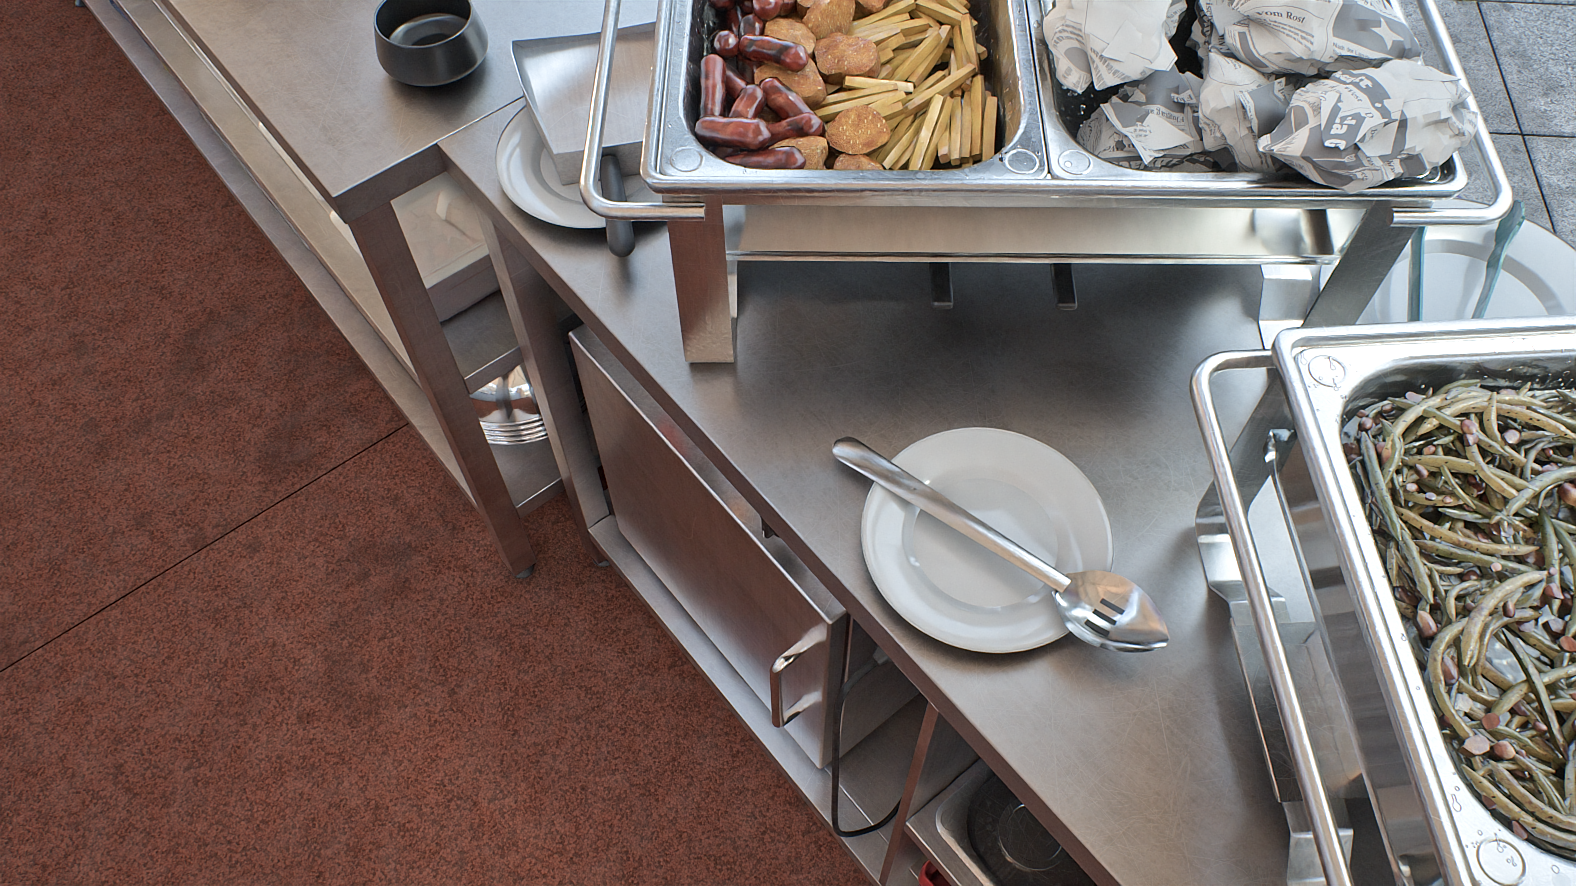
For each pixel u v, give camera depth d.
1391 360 0.740
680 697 1.775
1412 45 0.845
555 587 1.870
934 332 1.033
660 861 1.653
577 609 1.850
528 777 1.715
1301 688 0.832
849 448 0.953
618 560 1.732
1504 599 0.677
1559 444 0.729
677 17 0.908
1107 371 1.011
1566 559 0.704
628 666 1.801
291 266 1.958
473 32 1.172
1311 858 0.787
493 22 1.245
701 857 1.656
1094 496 0.929
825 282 1.063
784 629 1.288
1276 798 0.785
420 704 1.772
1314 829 0.612
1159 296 1.052
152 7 1.808
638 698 1.775
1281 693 0.647
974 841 1.209
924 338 1.030
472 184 1.134
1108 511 0.941
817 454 0.970
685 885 1.636
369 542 1.913
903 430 0.981
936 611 0.883
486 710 1.767
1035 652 0.880
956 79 0.915
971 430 0.961
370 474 1.978
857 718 1.472
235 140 1.661
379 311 1.504
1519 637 0.680
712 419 0.988
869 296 1.054
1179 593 0.904
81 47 2.526
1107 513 0.920
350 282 1.529
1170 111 0.871
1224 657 0.877
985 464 0.951
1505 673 0.669
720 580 1.398
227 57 1.220
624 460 1.449
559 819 1.684
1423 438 0.738
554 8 1.256
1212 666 0.874
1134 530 0.932
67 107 2.432
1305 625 0.856
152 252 2.230
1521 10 2.565
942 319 1.040
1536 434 0.729
